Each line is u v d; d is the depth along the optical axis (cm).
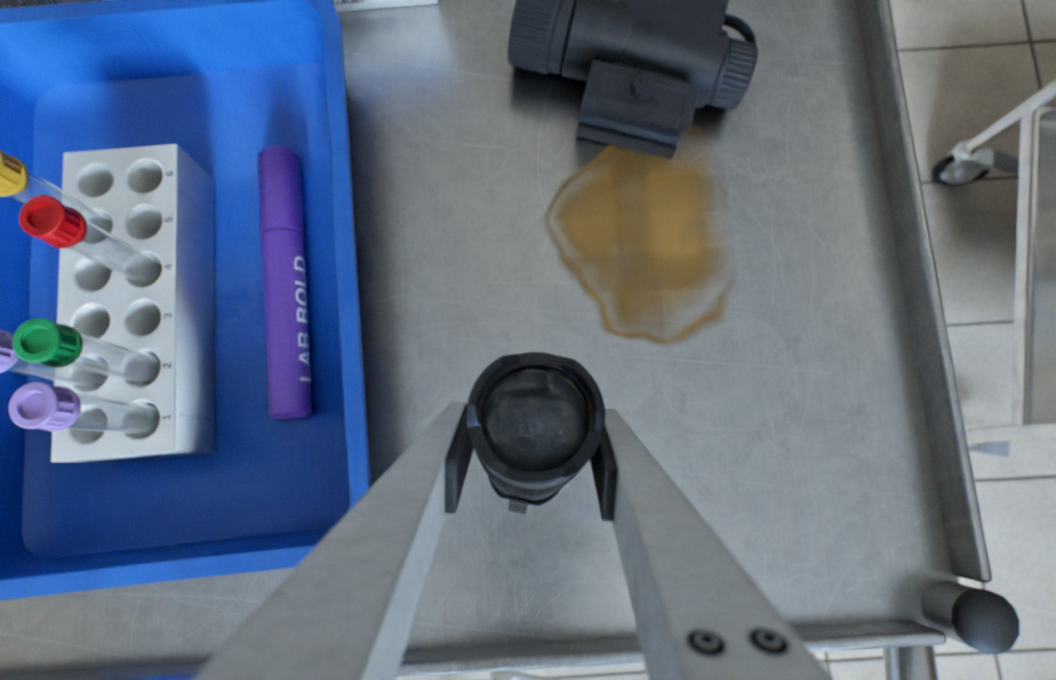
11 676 27.0
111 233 26.6
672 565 7.4
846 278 30.2
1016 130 125.0
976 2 130.1
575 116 31.7
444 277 30.2
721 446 28.8
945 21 129.3
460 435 11.5
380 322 29.8
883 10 30.8
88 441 25.8
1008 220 121.6
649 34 28.3
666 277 30.1
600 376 29.4
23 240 29.5
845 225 30.7
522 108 31.8
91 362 26.5
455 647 27.3
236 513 28.0
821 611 27.5
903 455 28.7
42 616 27.5
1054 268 94.8
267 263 28.0
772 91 31.9
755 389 29.2
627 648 25.8
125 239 26.6
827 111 31.7
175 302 26.1
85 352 25.7
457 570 27.8
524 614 27.5
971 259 120.3
